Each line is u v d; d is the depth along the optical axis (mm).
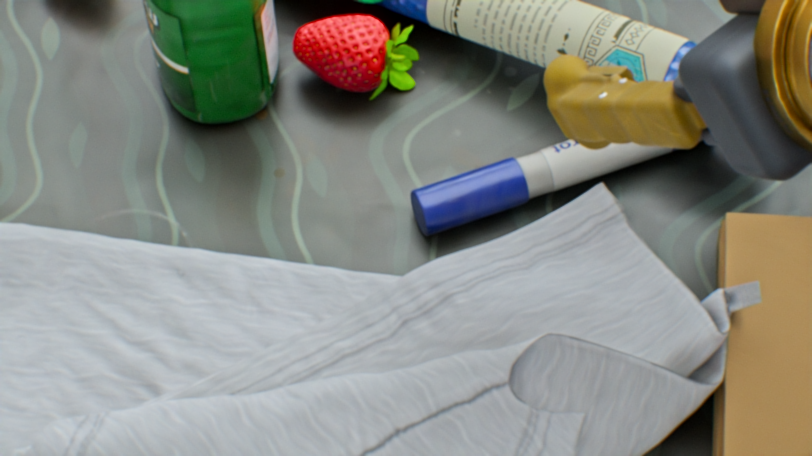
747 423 795
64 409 830
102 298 855
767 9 672
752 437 792
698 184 886
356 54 895
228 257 860
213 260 860
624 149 877
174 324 848
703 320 814
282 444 803
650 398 805
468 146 900
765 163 684
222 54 868
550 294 843
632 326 835
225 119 902
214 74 877
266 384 831
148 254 861
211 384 832
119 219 885
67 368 839
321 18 942
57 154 904
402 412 807
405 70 919
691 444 818
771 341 815
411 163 896
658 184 886
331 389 813
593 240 867
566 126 788
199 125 910
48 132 911
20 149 906
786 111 668
